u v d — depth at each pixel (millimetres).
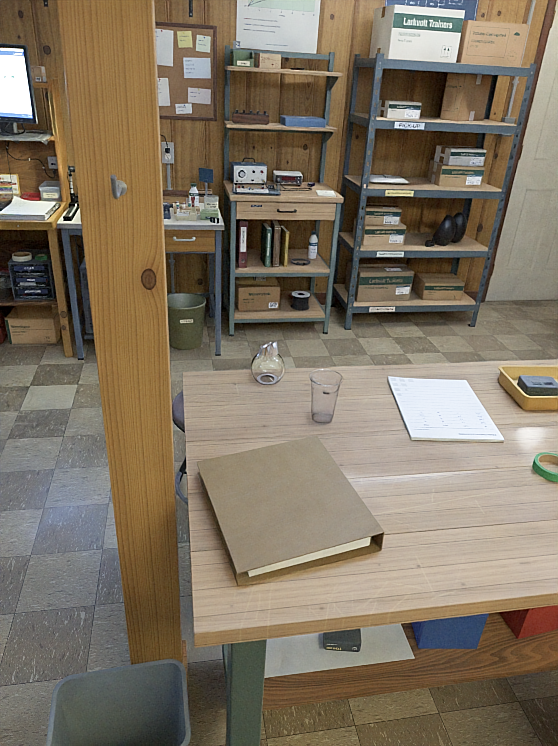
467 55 3069
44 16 2967
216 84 3238
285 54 3181
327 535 959
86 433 2507
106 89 775
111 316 930
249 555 922
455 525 1054
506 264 4125
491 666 1397
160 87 3202
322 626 868
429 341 3563
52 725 1126
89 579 1813
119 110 790
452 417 1370
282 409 1377
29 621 1668
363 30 3248
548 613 1450
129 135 807
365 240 3488
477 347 3523
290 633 863
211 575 921
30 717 1429
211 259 3521
